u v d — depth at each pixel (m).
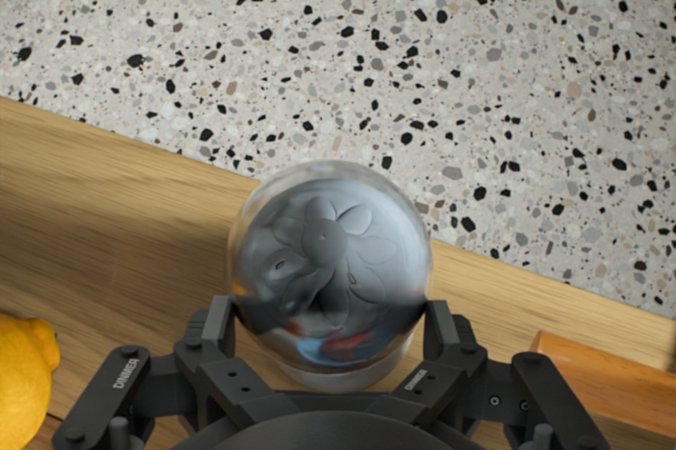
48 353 0.397
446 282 0.421
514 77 1.399
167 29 1.443
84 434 0.201
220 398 0.219
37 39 1.450
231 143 1.385
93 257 0.430
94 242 0.432
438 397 0.217
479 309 0.417
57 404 0.411
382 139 1.378
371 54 1.417
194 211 0.434
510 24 1.425
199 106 1.403
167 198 0.437
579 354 0.315
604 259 1.315
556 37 1.416
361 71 1.410
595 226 1.329
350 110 1.392
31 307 0.424
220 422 0.214
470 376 0.239
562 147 1.365
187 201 0.436
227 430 0.211
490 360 0.259
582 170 1.354
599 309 0.415
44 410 0.379
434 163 1.365
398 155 1.370
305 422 0.166
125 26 1.449
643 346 0.409
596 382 0.311
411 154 1.370
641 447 0.396
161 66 1.425
